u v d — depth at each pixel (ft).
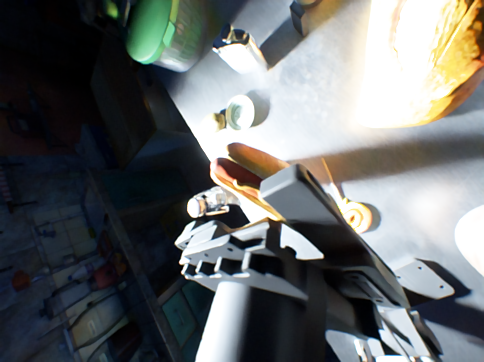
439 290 0.890
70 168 5.464
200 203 0.659
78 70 6.861
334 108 1.038
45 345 3.333
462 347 0.902
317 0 0.948
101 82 3.610
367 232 1.054
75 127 6.393
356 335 0.241
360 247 0.212
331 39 0.988
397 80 0.657
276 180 0.193
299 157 1.208
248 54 1.008
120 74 3.103
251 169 0.432
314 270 0.193
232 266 0.225
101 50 3.357
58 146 5.582
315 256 1.268
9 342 3.096
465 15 0.512
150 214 5.247
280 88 1.199
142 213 4.749
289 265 0.180
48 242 4.135
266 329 0.184
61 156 5.483
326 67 1.025
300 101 1.140
